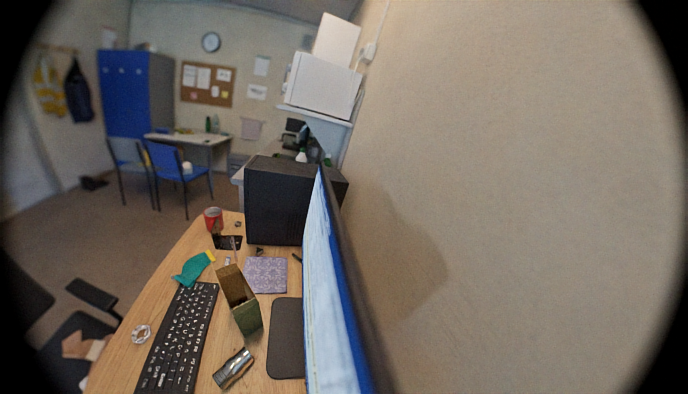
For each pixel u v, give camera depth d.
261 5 1.271
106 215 0.846
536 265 0.109
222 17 1.271
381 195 0.444
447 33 0.240
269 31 1.547
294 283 0.510
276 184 0.493
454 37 0.225
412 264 0.292
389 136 0.442
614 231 0.051
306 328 0.248
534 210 0.121
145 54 0.916
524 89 0.128
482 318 0.147
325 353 0.131
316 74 0.629
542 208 0.114
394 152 0.410
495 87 0.165
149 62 0.989
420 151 0.317
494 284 0.147
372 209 0.480
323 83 0.657
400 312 0.289
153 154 0.999
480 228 0.181
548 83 0.101
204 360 0.222
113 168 1.300
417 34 0.335
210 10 1.170
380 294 0.367
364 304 0.096
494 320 0.132
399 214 0.358
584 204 0.076
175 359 0.188
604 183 0.061
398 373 0.238
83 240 0.566
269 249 0.607
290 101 0.665
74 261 0.433
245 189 0.468
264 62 1.747
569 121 0.087
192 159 2.098
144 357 0.160
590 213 0.071
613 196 0.054
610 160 0.056
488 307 0.145
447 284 0.211
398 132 0.401
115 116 1.062
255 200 0.498
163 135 1.367
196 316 0.286
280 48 1.706
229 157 2.070
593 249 0.065
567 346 0.059
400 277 0.315
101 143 1.050
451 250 0.219
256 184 0.472
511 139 0.150
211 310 0.320
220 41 1.430
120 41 0.828
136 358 0.149
